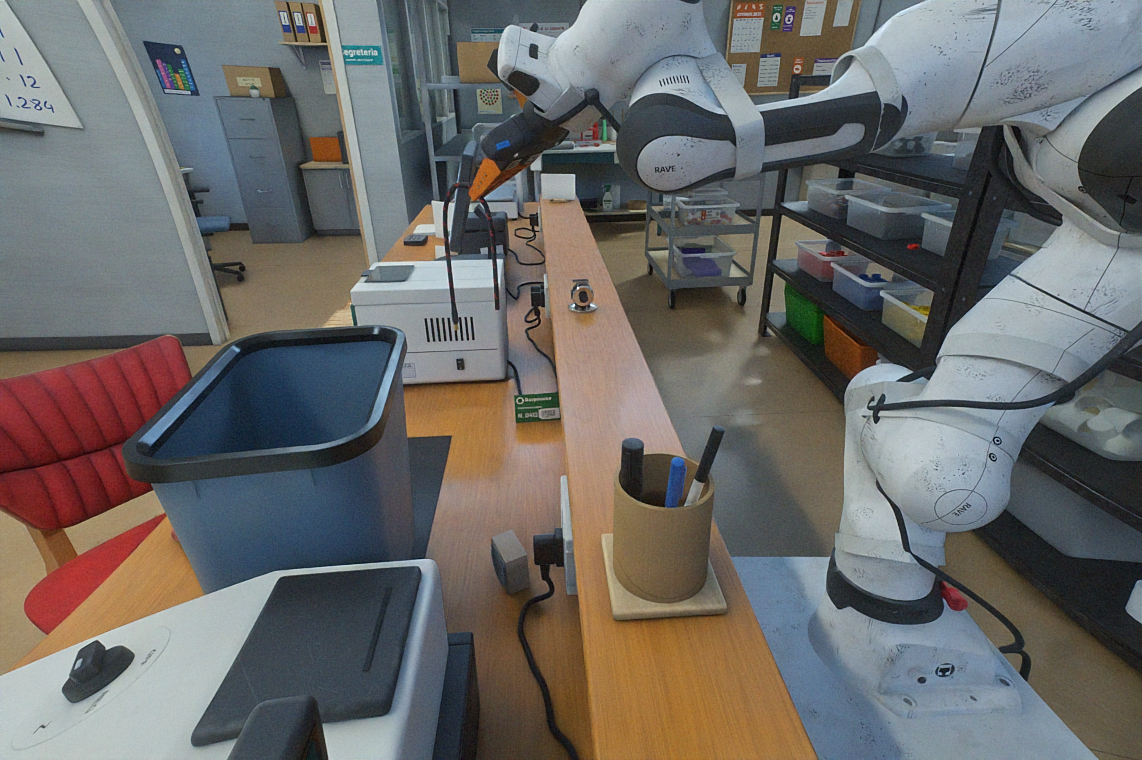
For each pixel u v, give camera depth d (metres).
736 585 0.546
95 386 1.554
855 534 0.761
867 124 0.560
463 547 0.818
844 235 2.804
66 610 1.364
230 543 0.535
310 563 0.558
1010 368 0.622
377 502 0.569
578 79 0.632
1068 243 0.609
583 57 0.620
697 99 0.583
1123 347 0.568
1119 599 1.812
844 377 3.010
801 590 0.952
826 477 2.487
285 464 0.496
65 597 1.393
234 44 6.083
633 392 0.879
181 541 0.539
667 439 0.763
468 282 1.194
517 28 0.655
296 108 6.326
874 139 0.572
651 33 0.584
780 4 6.226
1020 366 0.619
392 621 0.442
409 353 1.214
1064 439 1.876
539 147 0.749
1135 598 1.752
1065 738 0.786
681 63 0.612
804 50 6.410
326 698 0.391
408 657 0.427
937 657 0.784
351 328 0.737
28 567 2.181
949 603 0.772
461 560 0.797
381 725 0.384
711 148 0.580
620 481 0.532
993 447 0.616
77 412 1.530
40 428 1.488
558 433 1.074
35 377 1.499
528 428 1.091
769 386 3.215
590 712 0.446
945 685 0.805
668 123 0.569
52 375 1.514
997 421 0.623
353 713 0.386
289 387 0.752
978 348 0.635
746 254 5.601
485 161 0.767
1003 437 0.619
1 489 1.436
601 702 0.448
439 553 0.809
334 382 0.757
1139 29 0.538
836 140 0.573
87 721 0.436
